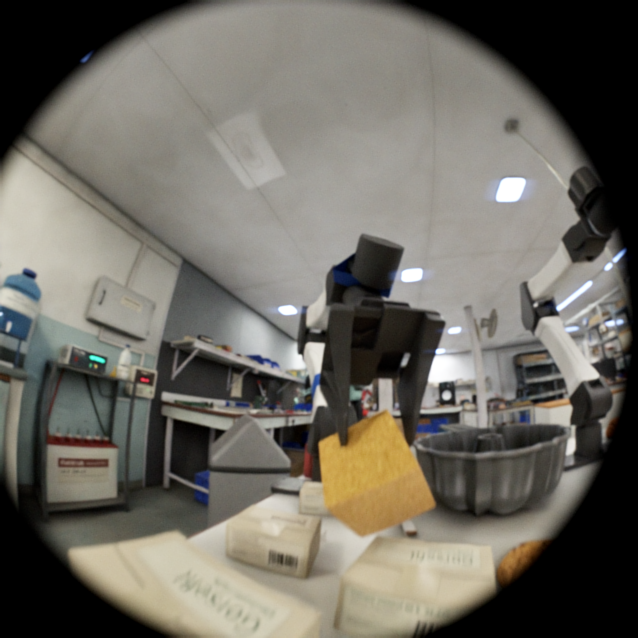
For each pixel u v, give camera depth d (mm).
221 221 1780
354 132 1028
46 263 988
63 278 1116
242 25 492
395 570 85
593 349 3457
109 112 760
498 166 978
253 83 780
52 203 968
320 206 1608
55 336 1050
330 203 1572
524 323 427
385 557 100
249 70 712
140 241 1762
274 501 295
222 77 733
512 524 133
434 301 2902
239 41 566
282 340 4386
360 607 69
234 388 2901
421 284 2528
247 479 855
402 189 1364
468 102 689
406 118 888
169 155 1147
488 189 1169
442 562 81
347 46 583
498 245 1668
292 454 2914
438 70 590
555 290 330
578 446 201
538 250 1561
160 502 1292
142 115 846
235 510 787
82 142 875
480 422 2362
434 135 939
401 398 221
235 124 1002
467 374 5328
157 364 1876
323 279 2610
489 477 174
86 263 1287
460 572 66
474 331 2778
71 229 1145
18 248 783
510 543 105
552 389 3927
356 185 1393
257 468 883
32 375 864
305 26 507
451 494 203
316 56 646
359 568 92
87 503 809
